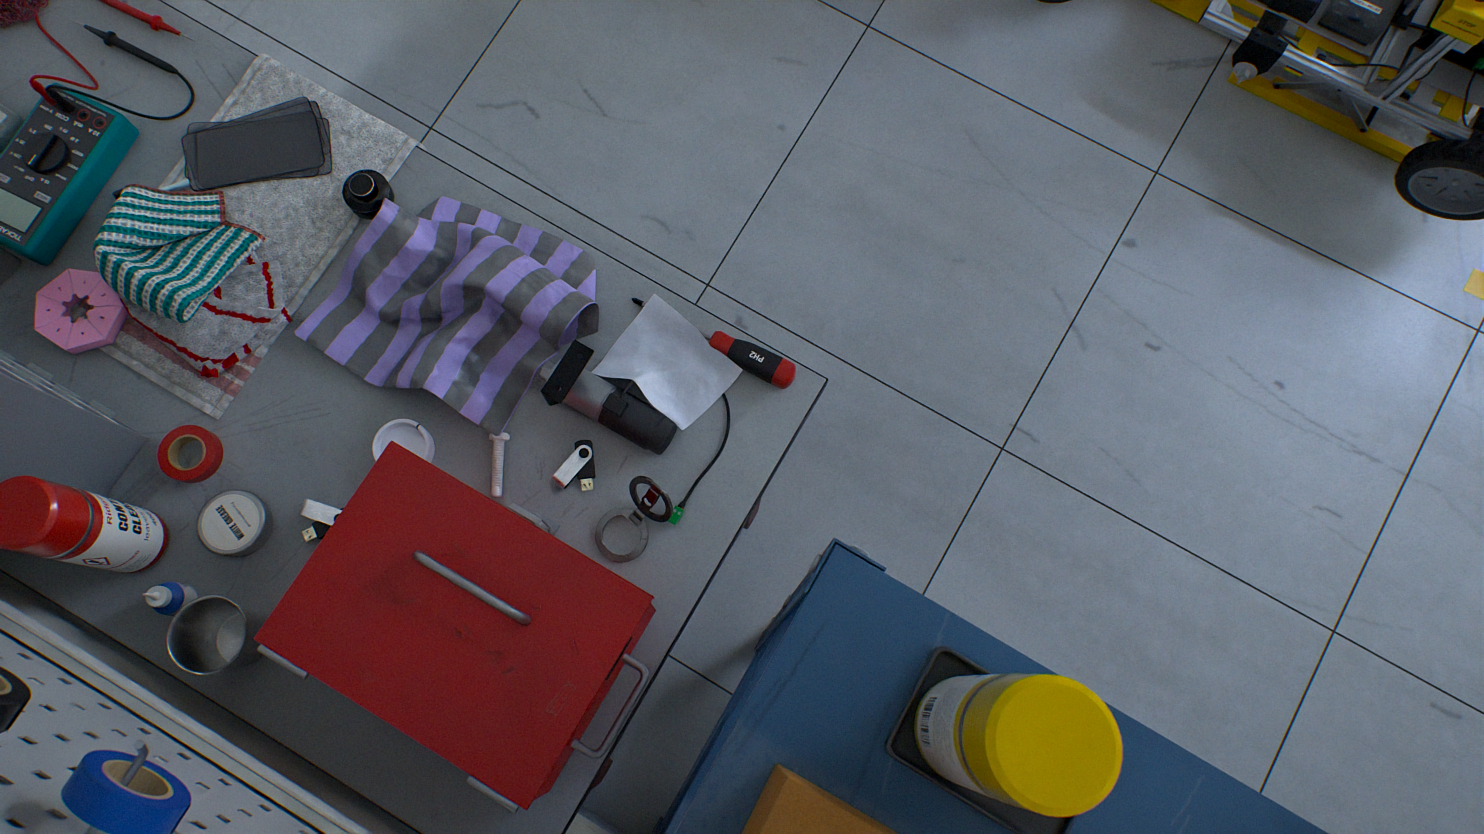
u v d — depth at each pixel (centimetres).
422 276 123.1
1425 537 197.2
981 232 210.4
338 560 104.3
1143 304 207.1
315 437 121.7
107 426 114.1
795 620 75.7
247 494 117.5
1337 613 194.3
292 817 91.8
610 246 209.9
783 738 73.9
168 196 125.2
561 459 121.1
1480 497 198.8
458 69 218.3
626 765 188.5
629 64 218.6
